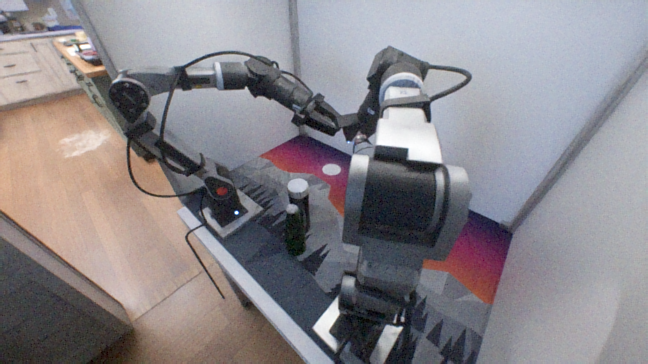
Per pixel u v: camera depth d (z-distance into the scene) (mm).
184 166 562
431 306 530
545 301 328
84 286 1036
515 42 499
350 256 629
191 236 1689
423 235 205
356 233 204
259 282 574
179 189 769
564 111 501
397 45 662
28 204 1932
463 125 650
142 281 1430
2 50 3122
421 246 195
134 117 444
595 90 456
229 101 795
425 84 663
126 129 468
